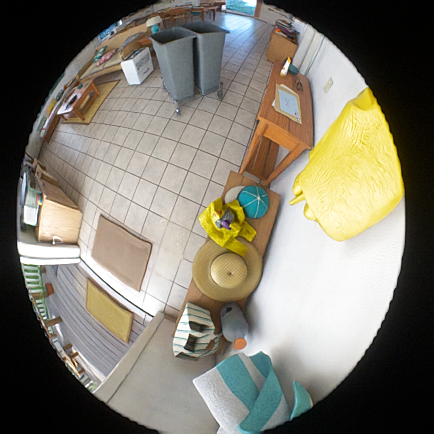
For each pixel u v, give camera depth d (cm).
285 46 113.7
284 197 90.2
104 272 127.3
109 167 139.0
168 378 52.4
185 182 137.6
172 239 132.3
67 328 110.8
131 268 127.8
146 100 148.8
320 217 32.7
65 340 103.5
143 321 123.3
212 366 77.2
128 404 18.4
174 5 131.6
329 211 28.8
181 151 140.8
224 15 213.8
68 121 150.5
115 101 150.3
